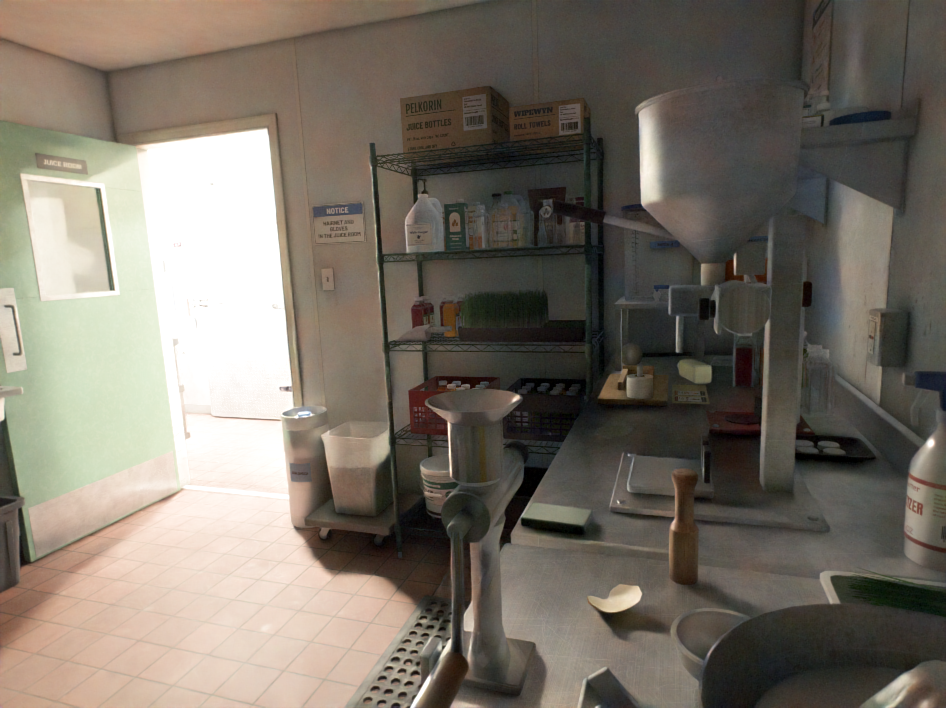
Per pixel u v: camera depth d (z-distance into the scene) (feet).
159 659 6.892
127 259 10.866
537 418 8.683
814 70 6.747
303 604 7.871
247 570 8.823
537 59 8.546
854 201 5.251
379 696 6.105
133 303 10.995
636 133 8.301
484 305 8.057
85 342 10.111
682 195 3.162
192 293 17.956
